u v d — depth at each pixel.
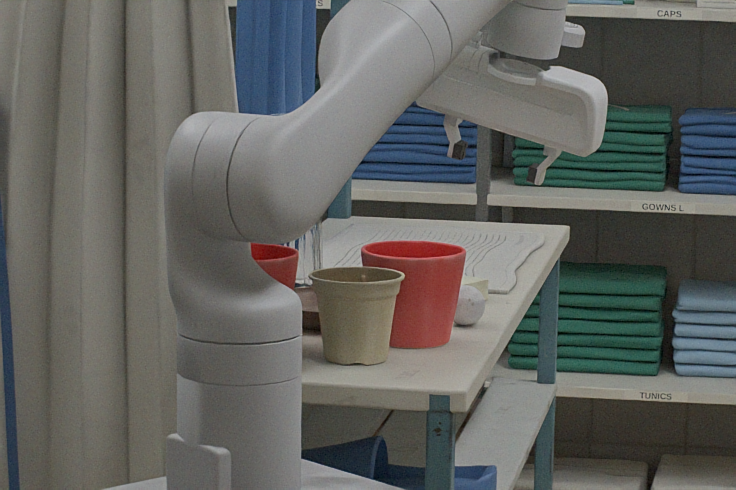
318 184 1.549
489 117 2.235
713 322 4.184
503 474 2.557
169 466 1.580
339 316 2.094
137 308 2.003
